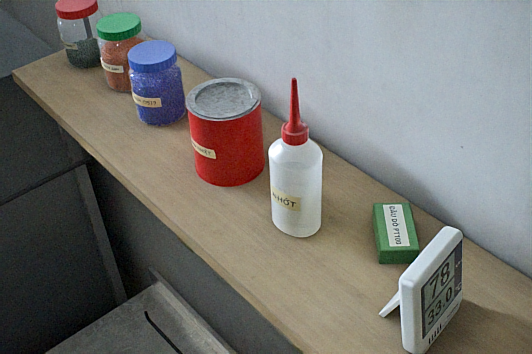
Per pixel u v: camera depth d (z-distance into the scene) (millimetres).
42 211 1401
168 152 788
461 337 565
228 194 724
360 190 720
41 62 974
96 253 1581
